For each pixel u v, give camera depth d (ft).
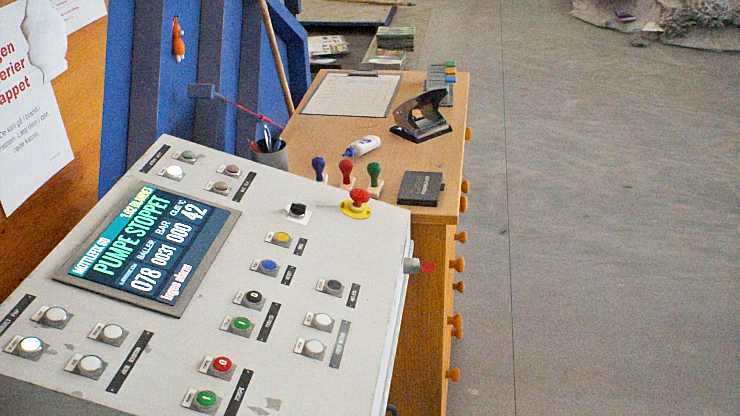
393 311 3.694
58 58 3.438
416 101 5.219
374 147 5.234
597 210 10.567
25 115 3.852
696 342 8.018
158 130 5.476
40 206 4.044
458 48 17.371
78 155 4.407
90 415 2.712
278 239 3.763
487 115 13.758
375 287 3.692
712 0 16.088
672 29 17.062
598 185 11.226
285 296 3.447
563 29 18.475
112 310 3.074
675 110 13.704
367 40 18.015
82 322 2.974
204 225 3.693
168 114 6.188
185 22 6.450
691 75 15.312
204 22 6.774
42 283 3.095
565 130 13.055
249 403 2.858
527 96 14.544
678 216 10.355
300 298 3.464
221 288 3.373
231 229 3.744
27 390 2.692
